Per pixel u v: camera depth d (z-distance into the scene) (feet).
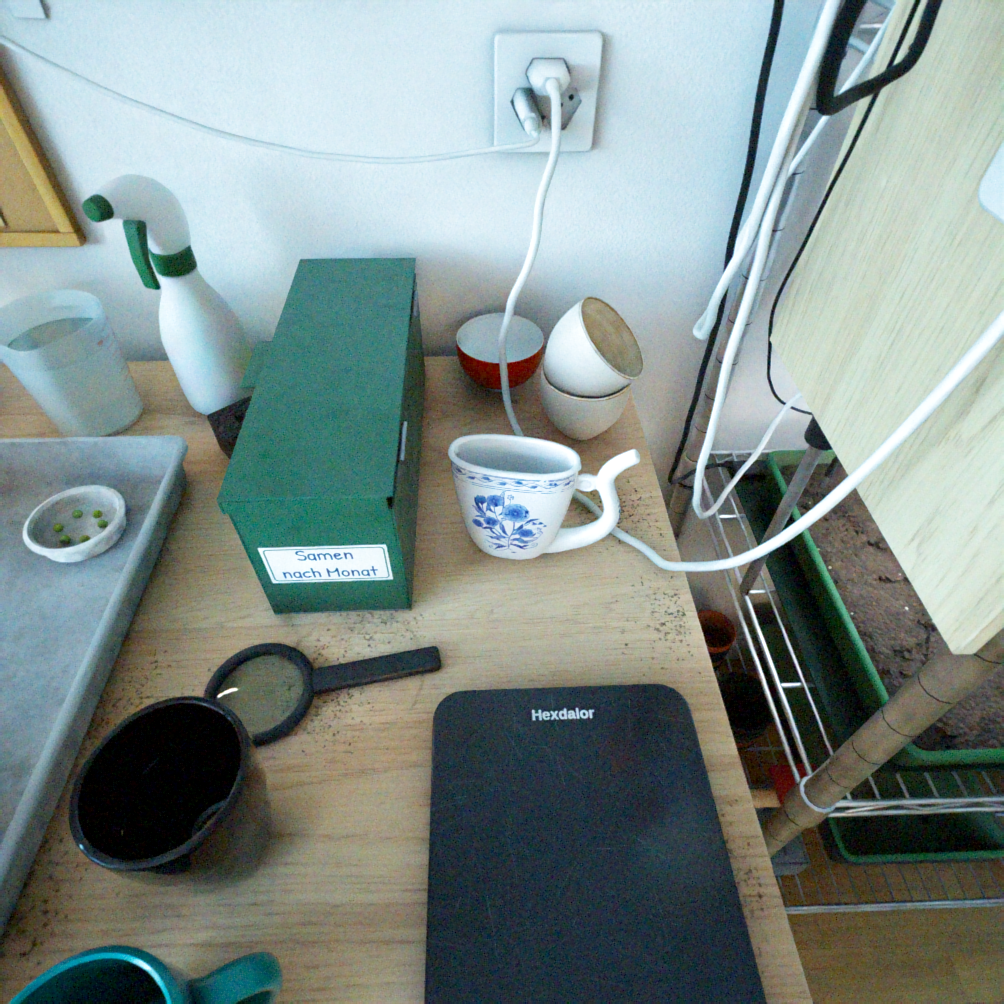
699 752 1.315
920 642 1.939
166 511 1.737
